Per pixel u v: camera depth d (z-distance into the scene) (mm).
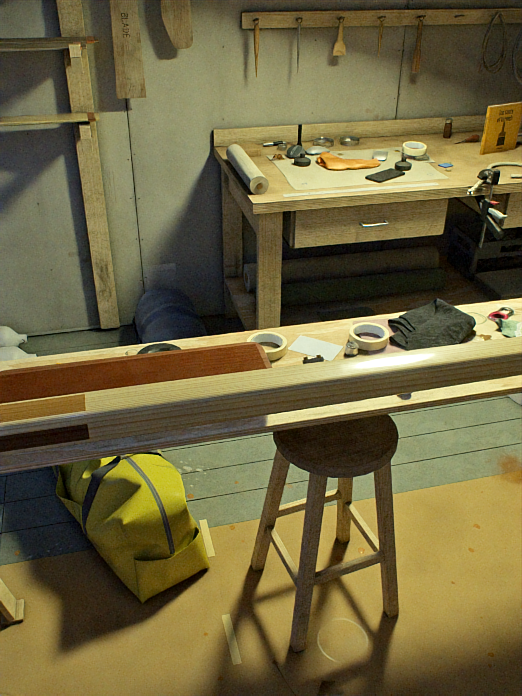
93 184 2903
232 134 2959
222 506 2319
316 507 1654
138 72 2694
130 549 1928
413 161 2798
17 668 1805
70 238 3044
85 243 3074
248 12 2718
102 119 2813
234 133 2959
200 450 2564
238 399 1153
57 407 1111
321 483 1628
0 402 1375
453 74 3087
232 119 2946
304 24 2794
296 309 3035
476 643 1882
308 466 1591
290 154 2817
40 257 3055
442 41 2995
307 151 2861
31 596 2000
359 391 1212
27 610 1959
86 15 2599
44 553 2139
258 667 1816
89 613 1953
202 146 2975
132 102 2807
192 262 3255
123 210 3038
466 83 3125
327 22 2812
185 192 3065
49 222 2983
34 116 2651
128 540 1873
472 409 2796
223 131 2942
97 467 2063
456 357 1255
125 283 3226
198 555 2012
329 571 1778
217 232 3206
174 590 2023
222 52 2792
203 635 1896
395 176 2612
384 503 1741
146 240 3139
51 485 2397
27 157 2817
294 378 1190
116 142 2876
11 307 3146
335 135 3077
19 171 2839
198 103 2875
